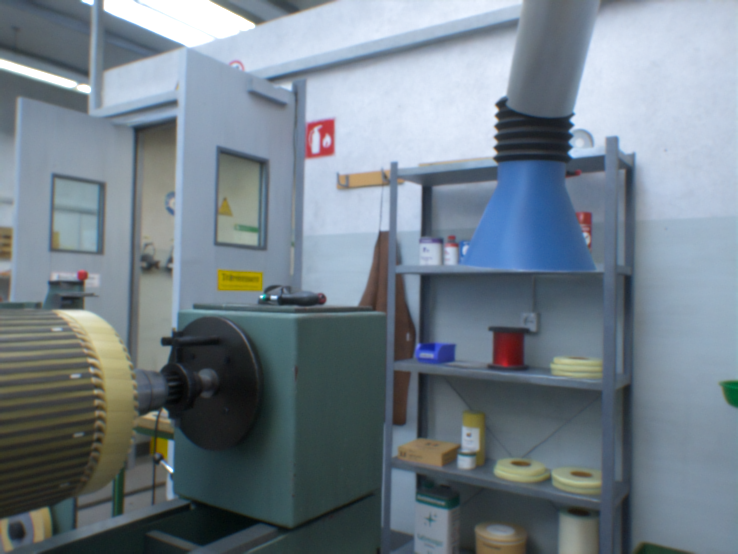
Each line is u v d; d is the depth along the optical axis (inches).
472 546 107.47
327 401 60.65
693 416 89.34
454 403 110.23
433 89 114.61
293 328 56.97
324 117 128.61
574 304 99.18
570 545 88.47
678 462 90.22
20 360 39.14
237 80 119.02
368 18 123.25
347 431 63.35
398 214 117.93
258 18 242.58
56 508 60.95
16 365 38.84
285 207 130.26
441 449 101.81
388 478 101.81
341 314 62.70
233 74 118.17
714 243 88.58
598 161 88.83
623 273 88.21
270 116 126.47
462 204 110.61
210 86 113.57
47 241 144.76
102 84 172.56
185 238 109.07
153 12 288.18
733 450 86.47
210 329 59.25
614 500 83.67
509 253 52.34
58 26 286.08
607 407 83.25
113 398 43.26
